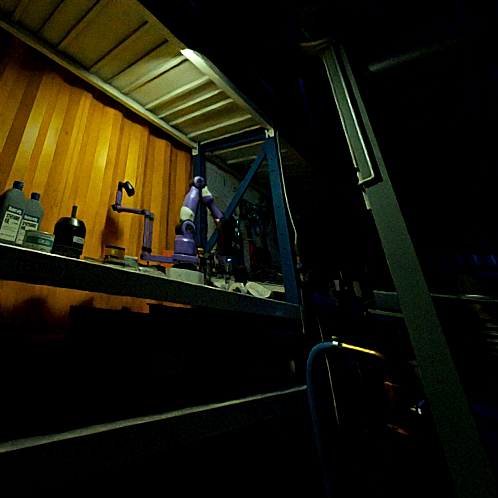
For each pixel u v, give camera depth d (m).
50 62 1.602
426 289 0.754
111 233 1.593
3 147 1.316
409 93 5.623
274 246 2.657
